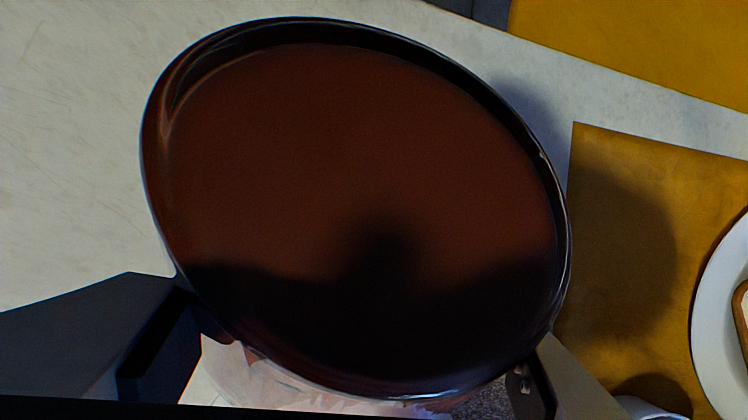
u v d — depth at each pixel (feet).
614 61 2.219
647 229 1.416
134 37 1.070
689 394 1.572
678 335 1.516
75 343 0.277
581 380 0.386
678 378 1.549
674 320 1.501
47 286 1.115
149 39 1.074
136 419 0.184
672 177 1.403
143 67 1.078
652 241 1.428
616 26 2.189
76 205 1.098
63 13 1.051
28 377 0.252
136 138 1.094
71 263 1.114
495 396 1.316
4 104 1.059
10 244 1.094
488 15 3.307
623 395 1.498
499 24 3.334
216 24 1.088
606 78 1.300
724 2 2.282
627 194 1.379
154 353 0.294
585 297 1.411
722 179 1.443
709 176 1.431
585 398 0.366
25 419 0.175
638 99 1.333
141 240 1.127
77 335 0.282
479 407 1.309
